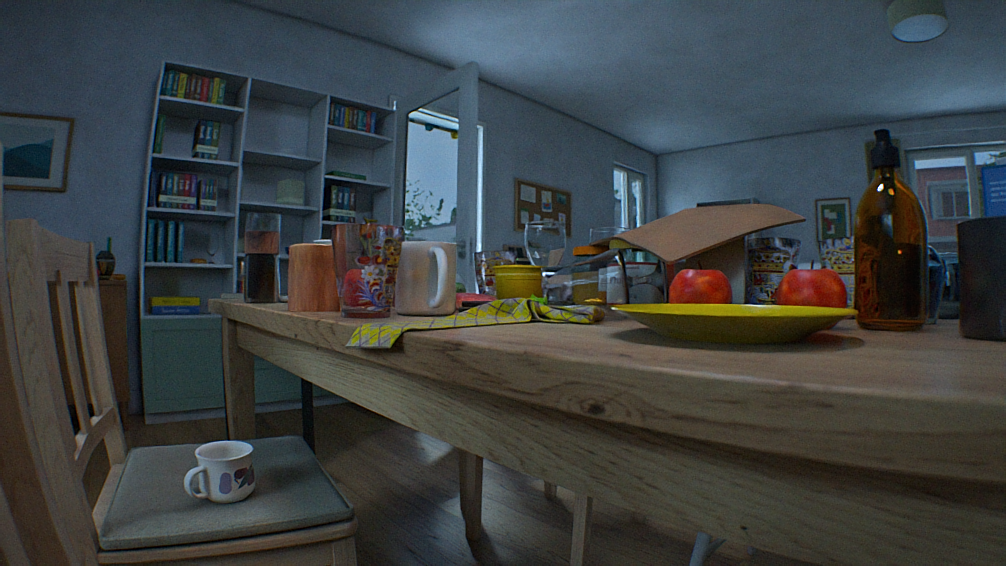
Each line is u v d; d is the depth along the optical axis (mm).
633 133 5590
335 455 2038
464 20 3145
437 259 568
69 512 434
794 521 203
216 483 601
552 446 329
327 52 3166
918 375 161
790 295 409
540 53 3646
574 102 4697
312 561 623
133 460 719
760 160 5346
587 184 5306
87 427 590
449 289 612
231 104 2695
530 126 4653
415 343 364
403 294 601
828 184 4726
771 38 3012
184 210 2305
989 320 246
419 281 594
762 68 3518
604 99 4570
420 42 3469
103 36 2120
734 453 232
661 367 216
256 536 575
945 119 3651
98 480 1427
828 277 389
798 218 532
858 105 3909
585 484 306
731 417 187
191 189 2364
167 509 560
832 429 155
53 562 173
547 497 1662
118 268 2295
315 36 3093
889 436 138
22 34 1775
